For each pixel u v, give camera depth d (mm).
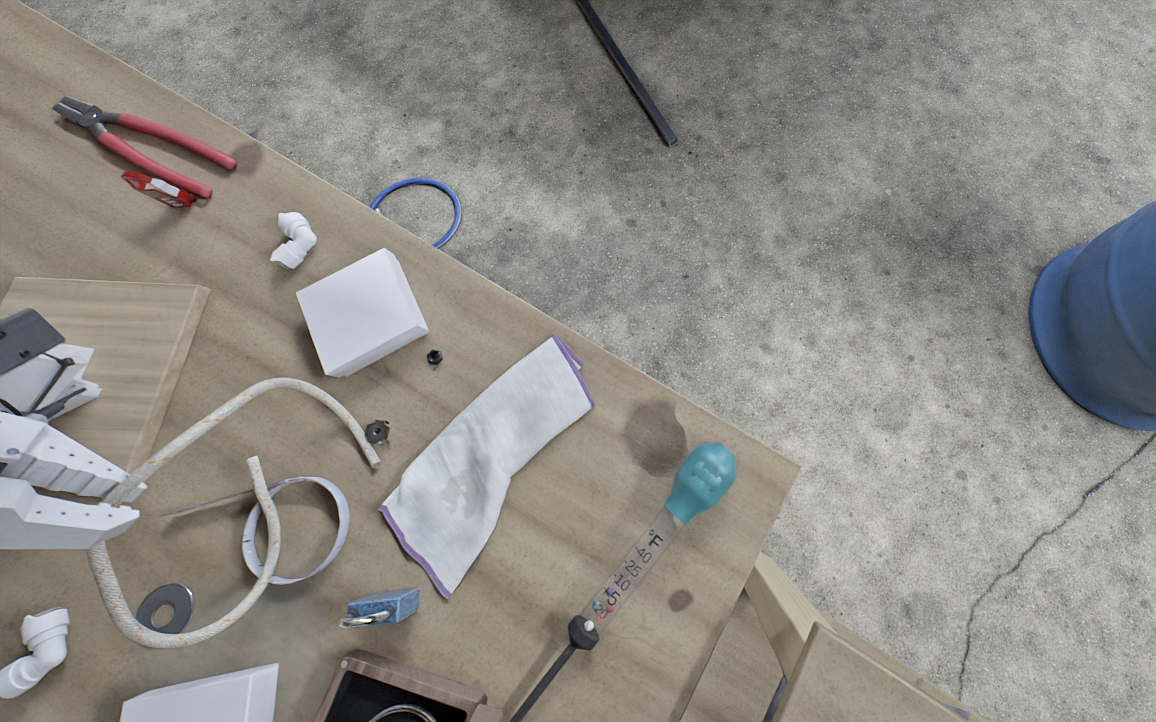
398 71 1623
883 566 1184
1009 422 1285
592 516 491
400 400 525
